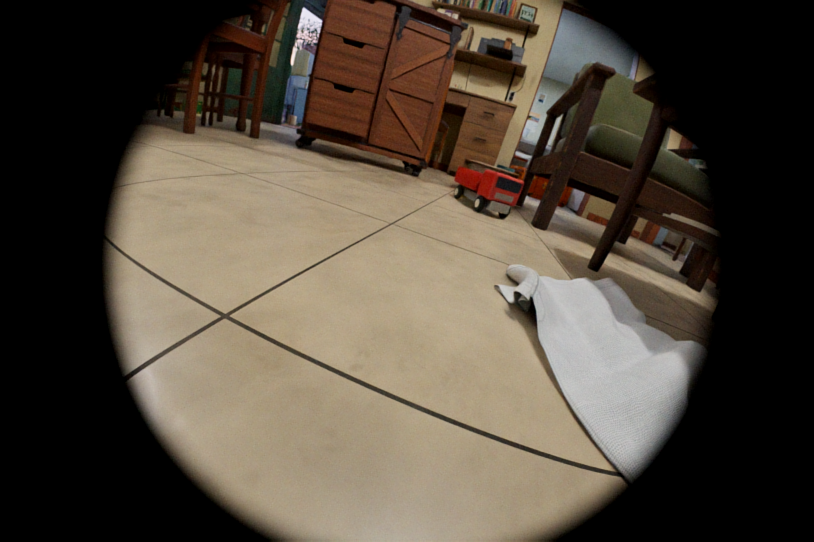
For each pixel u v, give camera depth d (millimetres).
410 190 906
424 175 1702
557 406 171
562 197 3472
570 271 512
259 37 992
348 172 899
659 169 788
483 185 851
